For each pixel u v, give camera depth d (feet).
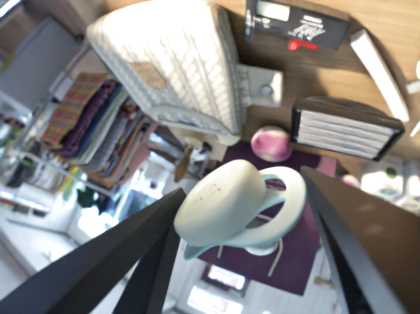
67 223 15.744
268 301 10.083
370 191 1.138
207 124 1.320
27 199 12.215
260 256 1.297
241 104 1.097
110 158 6.268
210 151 2.082
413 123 0.808
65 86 8.006
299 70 0.868
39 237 11.892
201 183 0.288
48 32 4.766
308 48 0.744
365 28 0.561
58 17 4.747
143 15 0.708
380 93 0.769
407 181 1.042
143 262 0.235
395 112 0.753
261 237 0.182
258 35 0.780
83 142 5.127
